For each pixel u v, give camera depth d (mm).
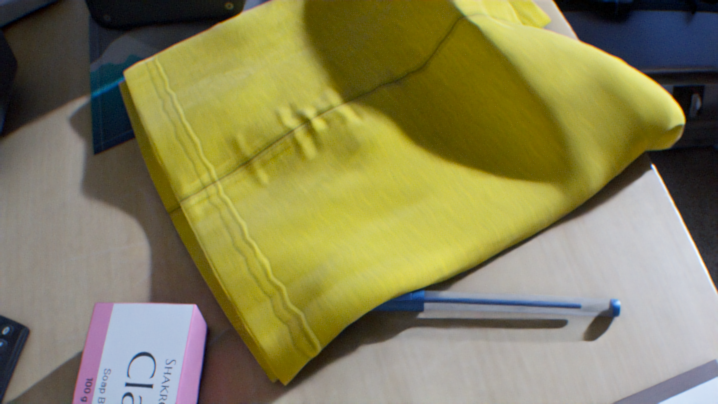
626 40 1178
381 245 337
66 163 392
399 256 332
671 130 355
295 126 368
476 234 342
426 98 375
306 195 357
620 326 335
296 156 366
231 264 342
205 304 350
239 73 386
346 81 380
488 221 345
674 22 1200
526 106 351
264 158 368
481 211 347
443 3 363
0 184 392
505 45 350
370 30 391
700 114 1291
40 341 350
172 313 318
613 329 335
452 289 346
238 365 338
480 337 337
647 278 343
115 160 388
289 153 366
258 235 347
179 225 363
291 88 379
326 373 334
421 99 374
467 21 355
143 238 367
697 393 318
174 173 369
